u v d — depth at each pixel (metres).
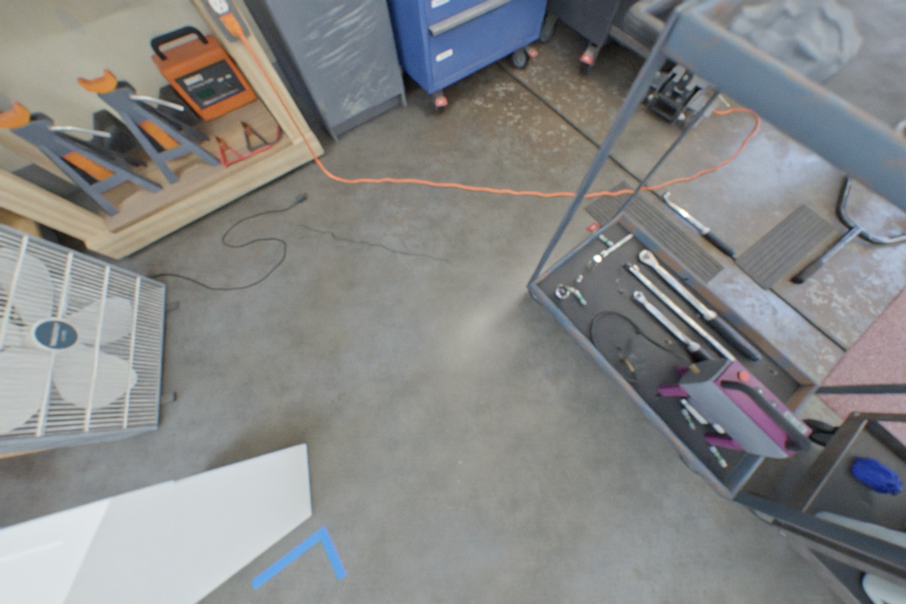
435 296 1.059
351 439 0.893
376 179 1.233
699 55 0.272
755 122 1.400
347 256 1.106
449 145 1.306
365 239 1.133
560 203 1.212
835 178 1.292
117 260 1.079
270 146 1.093
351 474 0.862
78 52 0.934
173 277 1.061
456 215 1.180
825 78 0.260
